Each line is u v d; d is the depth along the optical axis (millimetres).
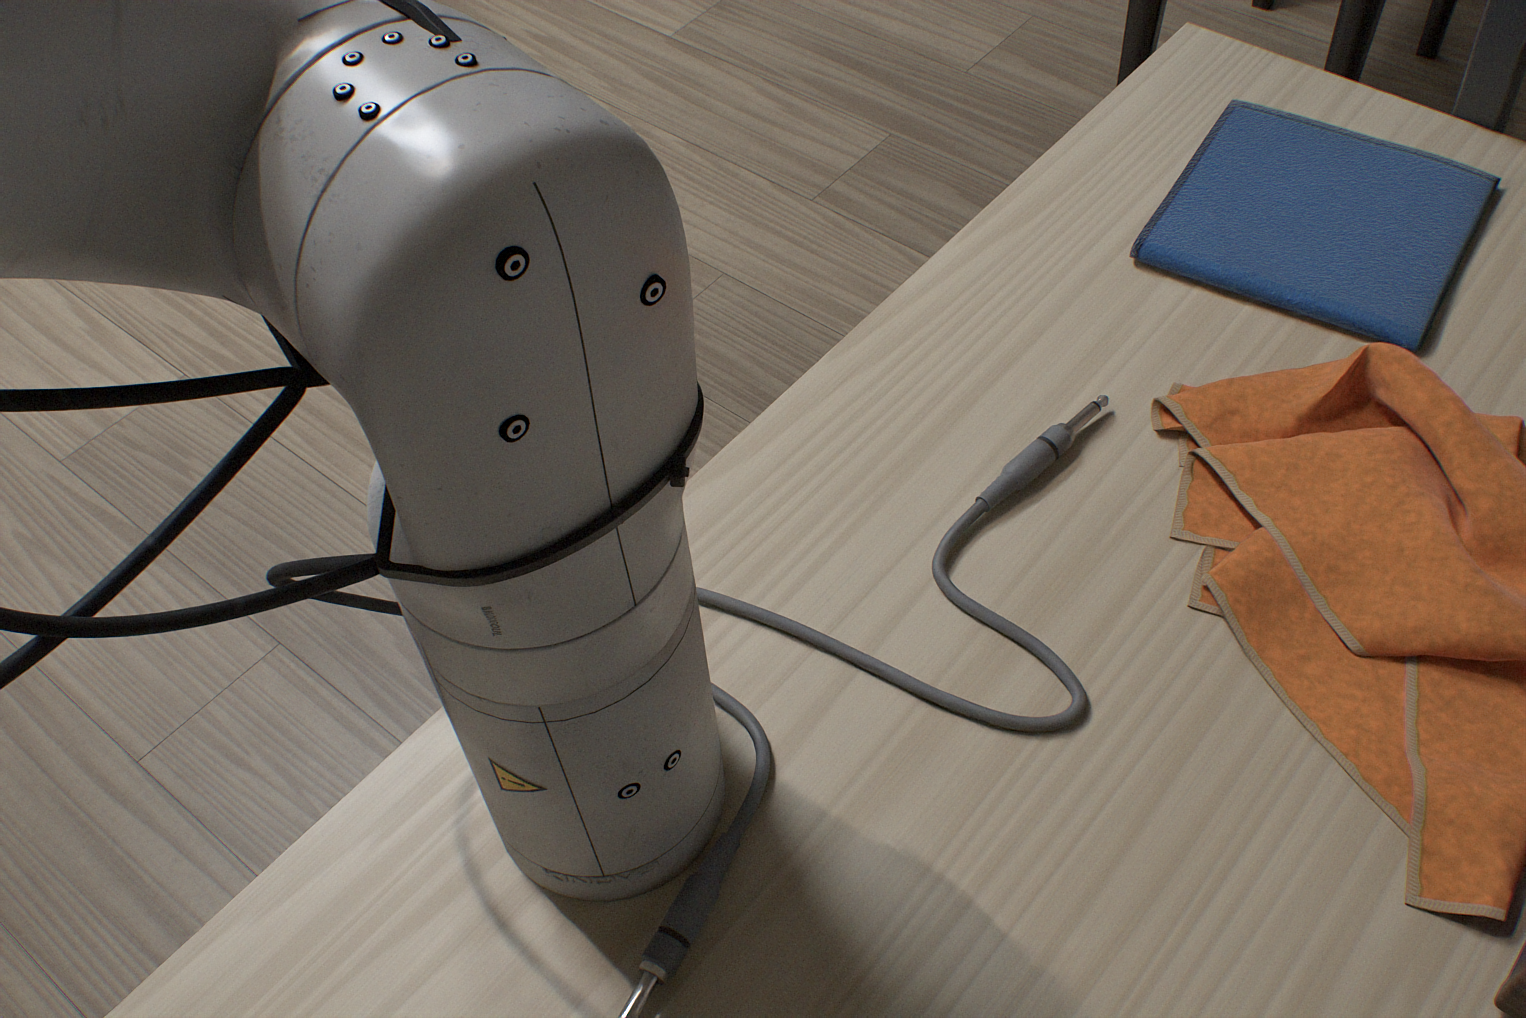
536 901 540
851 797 560
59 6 281
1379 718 567
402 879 549
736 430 1745
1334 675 581
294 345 337
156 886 1404
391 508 370
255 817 1446
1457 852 521
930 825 551
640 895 539
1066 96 2135
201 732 1514
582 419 345
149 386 333
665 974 510
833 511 652
